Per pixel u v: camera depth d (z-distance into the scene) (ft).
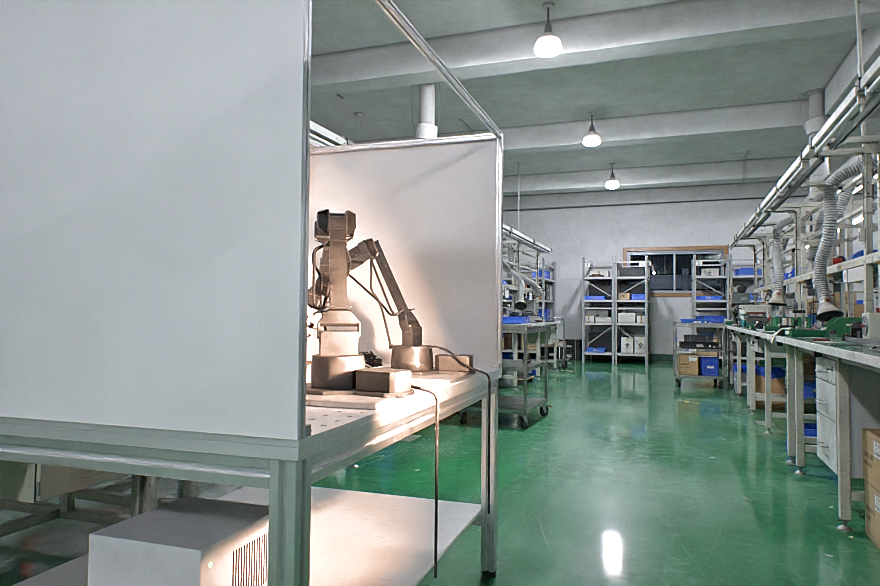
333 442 3.637
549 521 9.478
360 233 8.327
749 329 19.500
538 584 7.282
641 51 17.863
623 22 17.511
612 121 27.142
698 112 25.991
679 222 41.816
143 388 3.584
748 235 26.030
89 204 3.755
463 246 7.877
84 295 3.743
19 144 3.947
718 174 34.750
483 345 7.753
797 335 13.205
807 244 20.403
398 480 11.689
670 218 42.014
